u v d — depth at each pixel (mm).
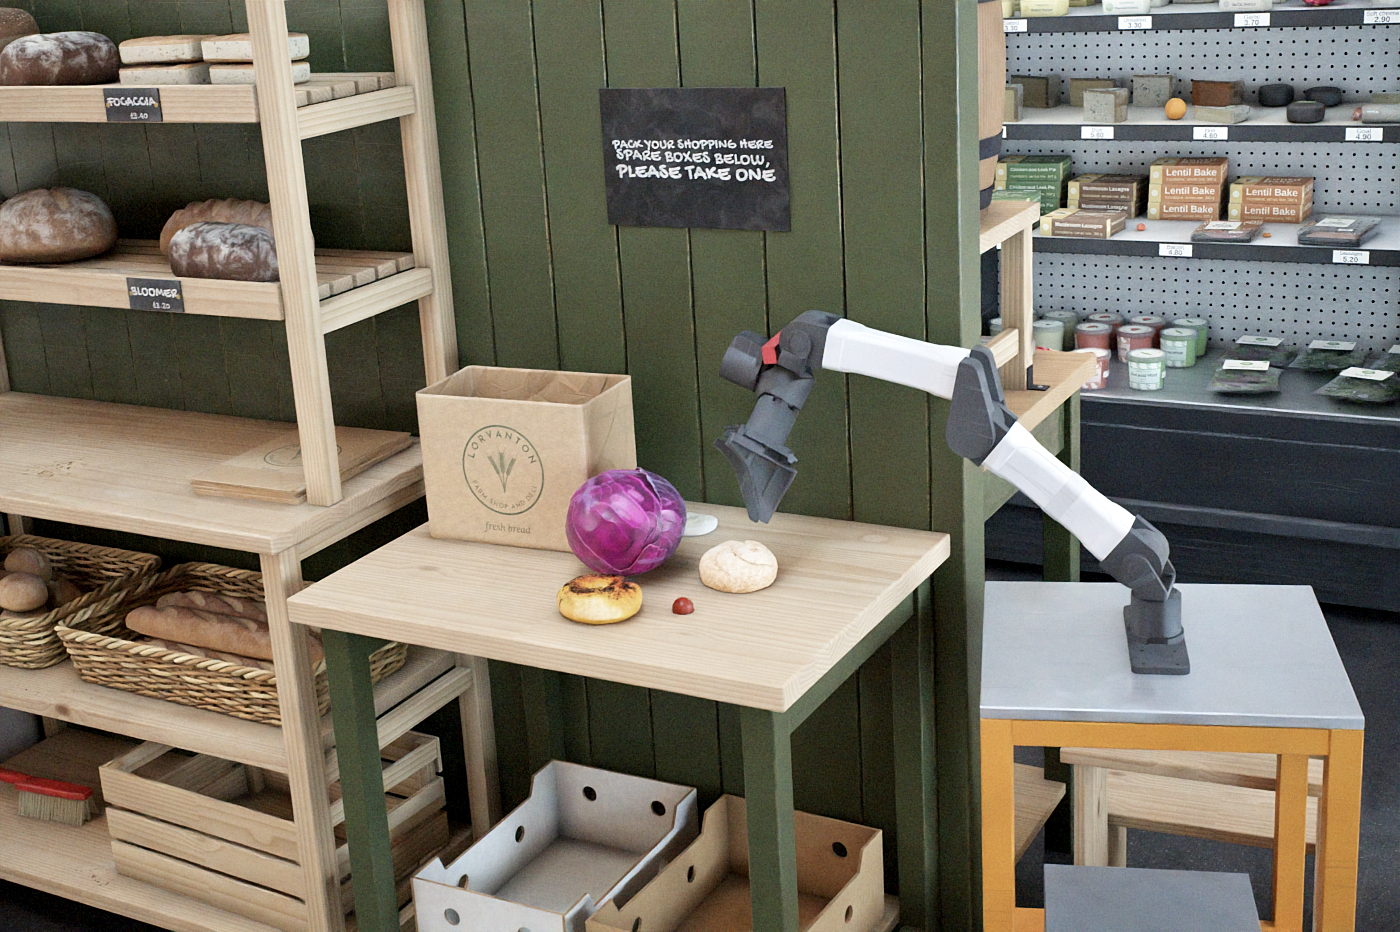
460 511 2681
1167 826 2933
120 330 3303
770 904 2280
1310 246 4194
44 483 2912
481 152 2814
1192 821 2925
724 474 2755
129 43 2785
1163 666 2275
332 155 2940
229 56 2706
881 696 2725
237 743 2792
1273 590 2504
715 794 2937
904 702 2647
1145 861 3242
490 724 3123
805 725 2810
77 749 3603
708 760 2925
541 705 3003
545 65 2711
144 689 2979
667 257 2698
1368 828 3300
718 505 2767
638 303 2747
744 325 2664
